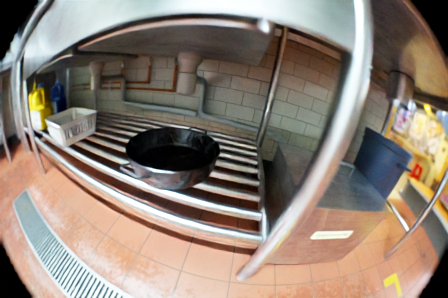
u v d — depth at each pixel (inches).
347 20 2.62
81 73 30.02
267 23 5.88
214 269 14.58
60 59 7.36
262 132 28.30
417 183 27.56
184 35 8.52
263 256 9.70
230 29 6.60
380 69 15.39
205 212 23.04
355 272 12.18
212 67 27.50
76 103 35.42
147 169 11.28
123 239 14.72
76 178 20.25
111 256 11.80
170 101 31.81
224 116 31.78
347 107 4.56
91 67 17.35
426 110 62.04
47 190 13.84
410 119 100.50
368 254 14.63
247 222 22.51
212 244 17.96
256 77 27.25
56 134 13.06
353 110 4.45
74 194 17.00
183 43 11.16
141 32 7.01
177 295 10.48
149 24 6.01
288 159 16.48
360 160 20.68
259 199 14.95
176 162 17.34
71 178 19.60
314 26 3.18
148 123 27.86
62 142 13.30
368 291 7.73
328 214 10.09
